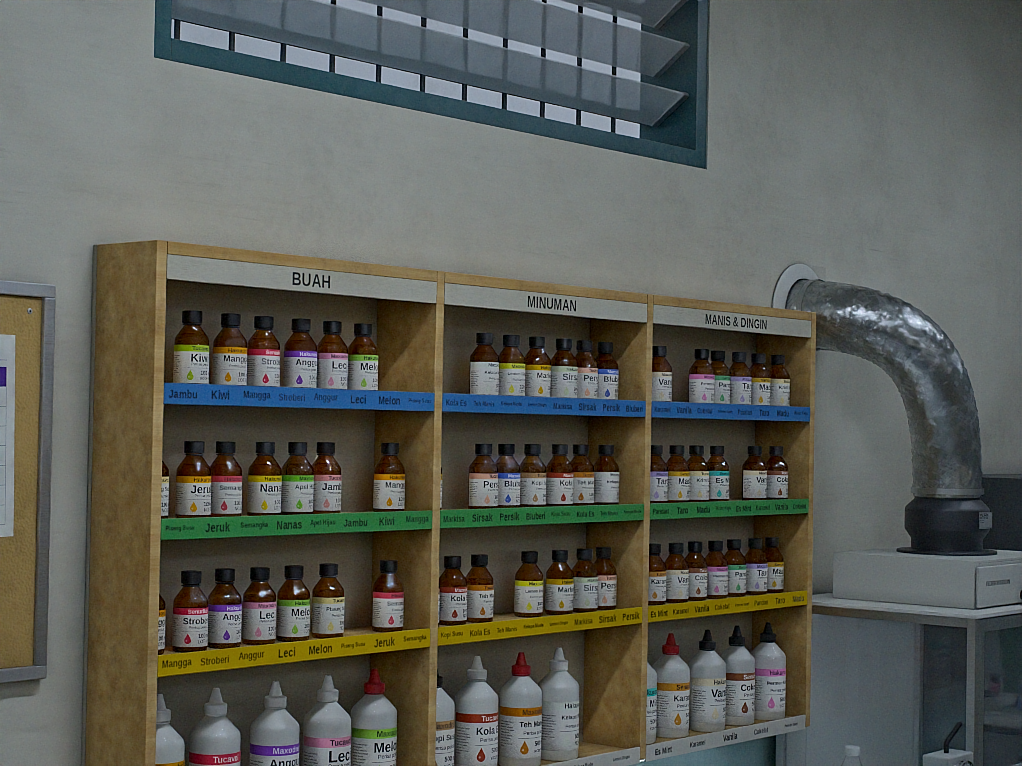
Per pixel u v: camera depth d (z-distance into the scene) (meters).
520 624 3.132
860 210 4.251
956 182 4.600
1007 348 4.808
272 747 2.762
